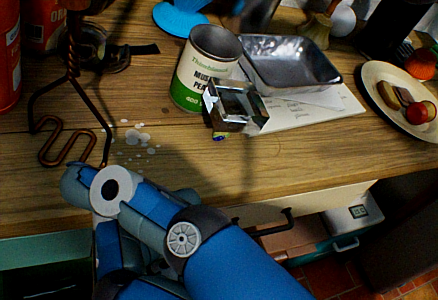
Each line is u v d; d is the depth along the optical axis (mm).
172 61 600
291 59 702
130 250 199
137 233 191
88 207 213
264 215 649
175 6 630
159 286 167
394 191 1380
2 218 354
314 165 565
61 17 472
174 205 194
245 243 172
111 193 200
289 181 526
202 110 539
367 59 863
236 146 532
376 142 663
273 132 579
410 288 1602
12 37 363
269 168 528
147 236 187
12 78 400
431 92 889
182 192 280
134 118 498
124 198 197
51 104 463
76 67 336
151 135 491
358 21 994
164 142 491
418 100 822
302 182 535
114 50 568
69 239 469
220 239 170
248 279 155
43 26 461
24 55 497
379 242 1453
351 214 1247
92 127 466
